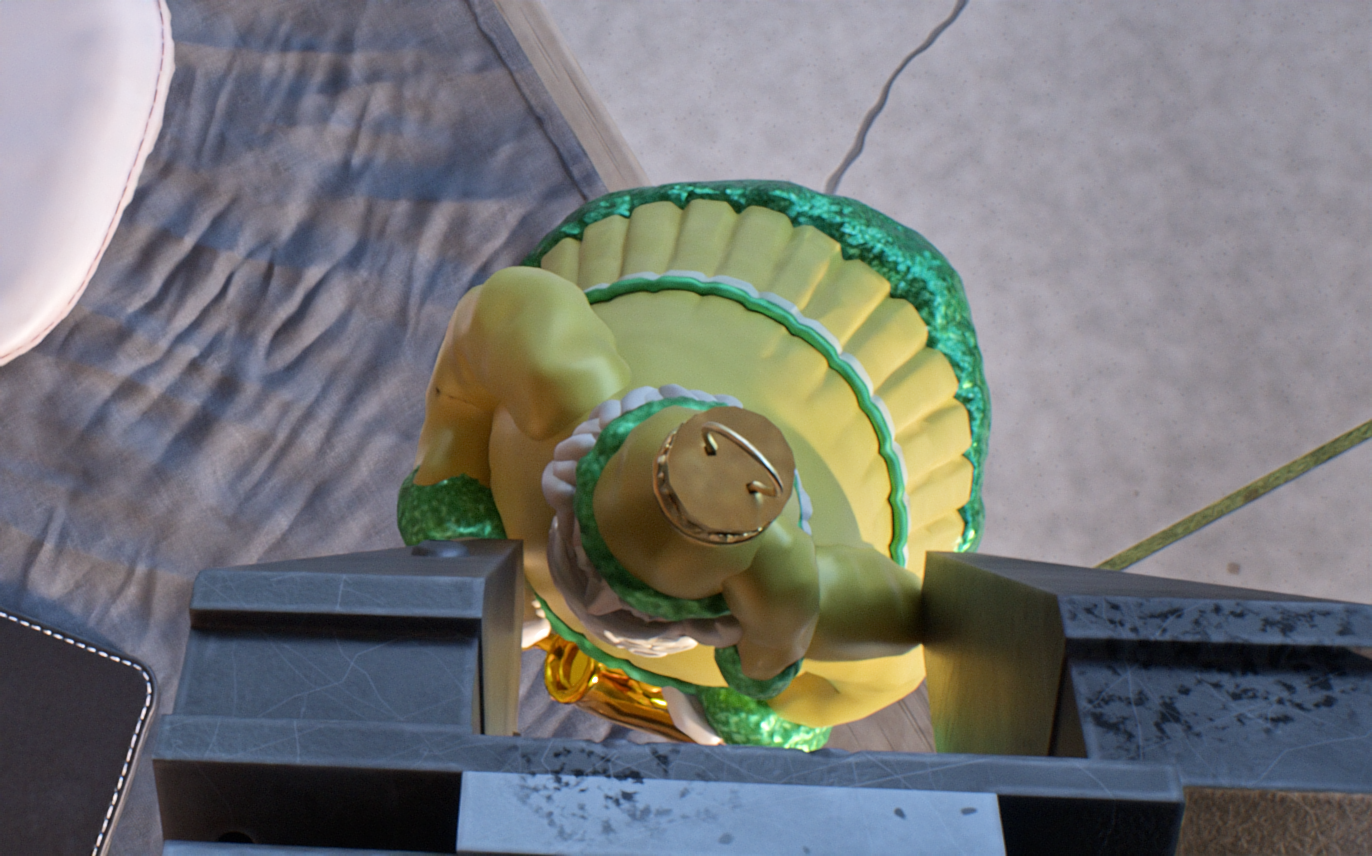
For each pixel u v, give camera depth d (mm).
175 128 681
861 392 321
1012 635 228
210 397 659
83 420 664
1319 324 1428
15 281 660
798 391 307
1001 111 1495
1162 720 195
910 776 188
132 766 629
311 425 652
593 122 660
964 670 259
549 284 302
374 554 251
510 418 302
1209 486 1415
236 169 675
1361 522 1395
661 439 251
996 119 1494
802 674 313
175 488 654
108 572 651
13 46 678
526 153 660
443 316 653
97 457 660
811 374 314
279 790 196
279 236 667
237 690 206
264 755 195
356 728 197
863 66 1518
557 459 271
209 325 664
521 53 668
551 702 620
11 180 668
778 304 328
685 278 326
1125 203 1467
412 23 676
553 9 1565
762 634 258
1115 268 1458
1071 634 201
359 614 210
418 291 656
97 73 671
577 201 654
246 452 653
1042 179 1479
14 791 632
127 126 670
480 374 304
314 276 662
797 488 261
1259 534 1403
